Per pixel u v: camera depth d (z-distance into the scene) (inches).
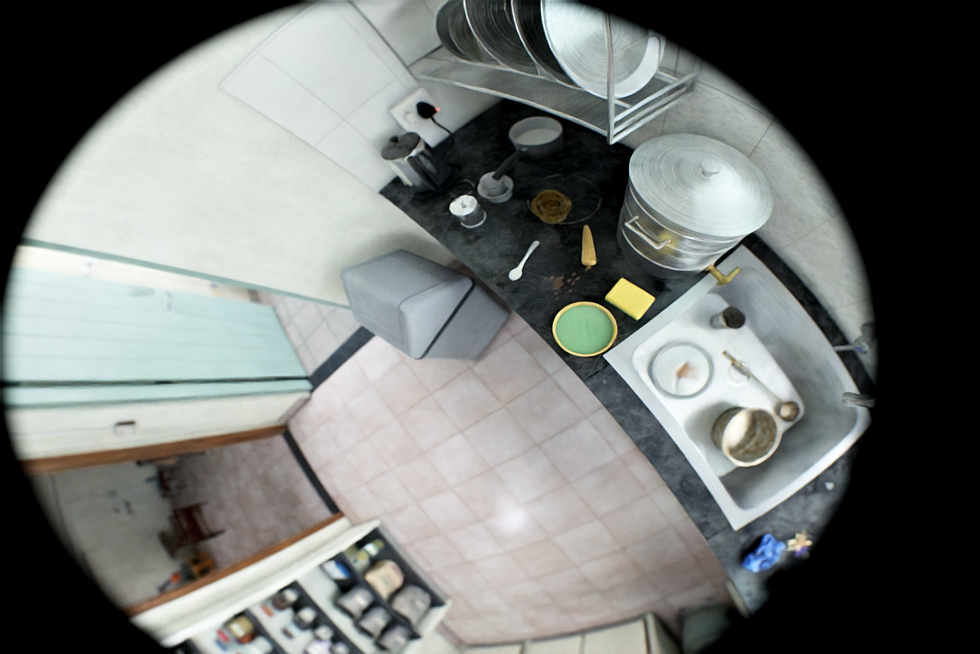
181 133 13.93
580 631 44.04
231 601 32.45
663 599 37.64
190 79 10.09
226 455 111.61
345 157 26.21
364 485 73.76
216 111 14.10
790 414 18.29
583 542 48.64
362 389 74.56
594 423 50.59
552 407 54.38
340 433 77.73
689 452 18.34
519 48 10.37
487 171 27.19
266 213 27.65
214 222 24.34
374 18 11.63
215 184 20.61
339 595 53.01
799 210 9.82
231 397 60.38
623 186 21.10
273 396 71.42
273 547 53.33
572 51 7.90
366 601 47.49
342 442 77.37
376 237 42.21
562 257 23.93
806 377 16.00
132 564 106.60
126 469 157.27
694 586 35.15
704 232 11.15
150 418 43.81
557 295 24.13
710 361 23.34
